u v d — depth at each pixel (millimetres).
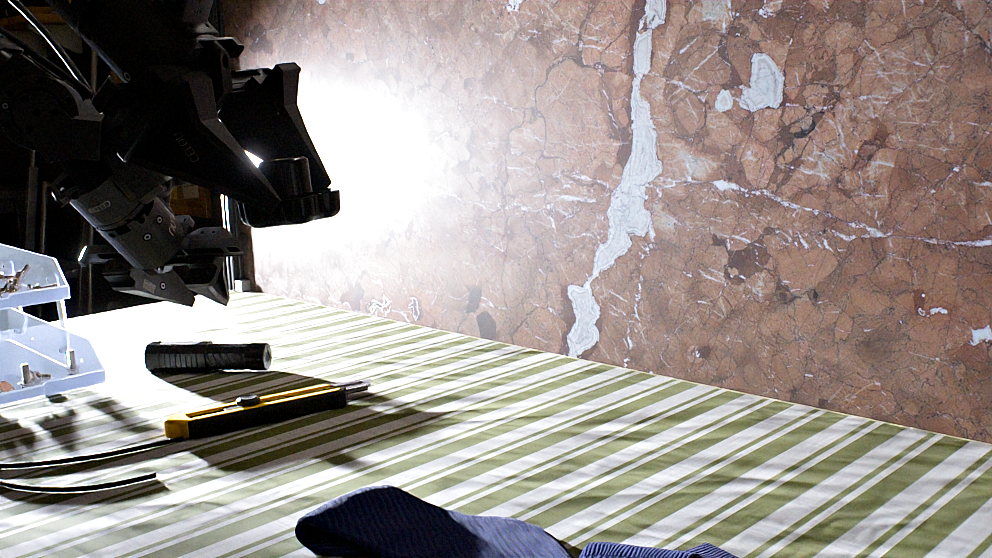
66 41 2695
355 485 788
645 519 708
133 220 843
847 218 891
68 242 2996
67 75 838
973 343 830
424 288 1315
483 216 1217
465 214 1239
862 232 883
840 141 885
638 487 765
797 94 907
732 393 992
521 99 1145
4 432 947
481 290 1239
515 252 1188
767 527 689
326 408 978
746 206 961
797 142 914
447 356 1170
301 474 815
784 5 903
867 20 852
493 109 1178
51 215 3058
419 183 1291
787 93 914
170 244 881
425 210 1291
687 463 811
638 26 1017
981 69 794
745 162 954
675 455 830
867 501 726
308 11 1403
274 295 1575
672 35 991
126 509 756
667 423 910
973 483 752
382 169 1340
